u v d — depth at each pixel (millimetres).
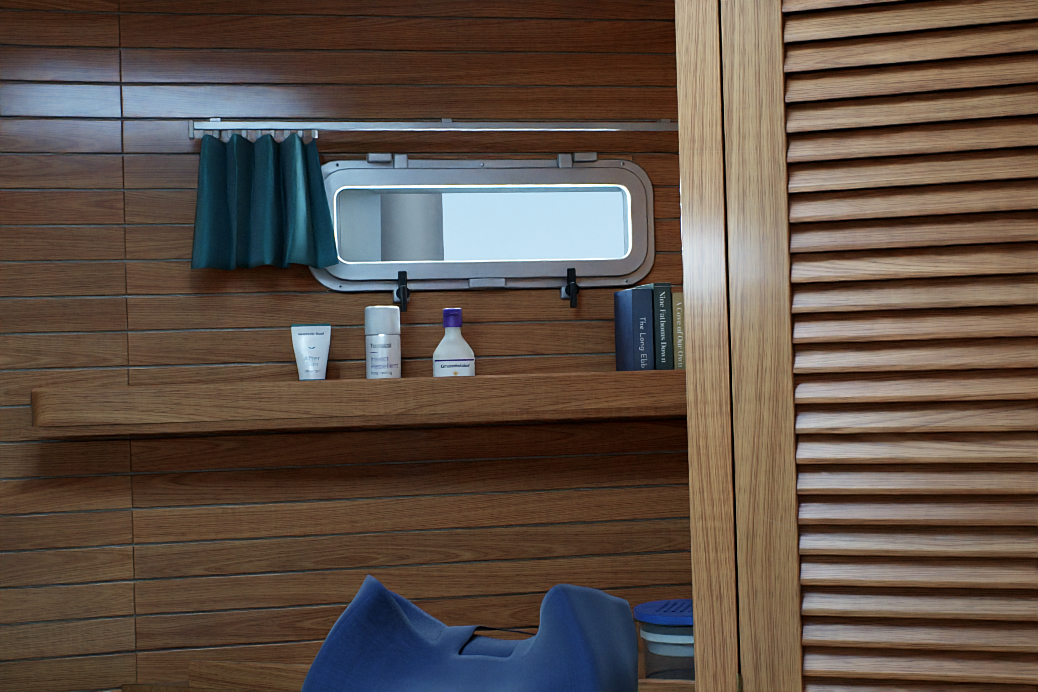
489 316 2396
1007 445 1262
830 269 1306
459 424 2385
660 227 2450
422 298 2377
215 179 2223
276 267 2336
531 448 2406
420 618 1833
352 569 2354
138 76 2301
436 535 2376
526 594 2402
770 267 1316
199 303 2313
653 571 2440
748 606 1323
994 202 1262
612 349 2432
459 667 1713
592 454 2429
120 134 2295
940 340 1286
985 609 1265
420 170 2351
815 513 1310
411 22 2380
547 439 2411
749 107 1322
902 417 1289
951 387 1275
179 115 2312
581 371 2423
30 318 2257
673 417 2451
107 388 2128
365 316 2264
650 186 2436
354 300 2357
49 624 2257
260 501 2326
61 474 2265
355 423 2186
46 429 2116
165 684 2271
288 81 2343
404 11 2378
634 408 2254
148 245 2300
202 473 2310
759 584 1320
